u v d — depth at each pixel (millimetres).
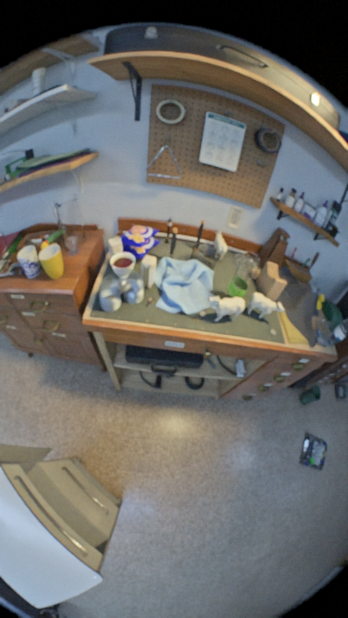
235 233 763
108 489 957
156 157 479
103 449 1094
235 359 955
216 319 570
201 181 571
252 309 619
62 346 1030
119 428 1175
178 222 771
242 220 695
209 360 935
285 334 581
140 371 1250
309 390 1193
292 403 1280
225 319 585
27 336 990
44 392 1244
